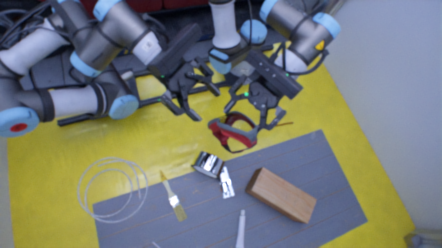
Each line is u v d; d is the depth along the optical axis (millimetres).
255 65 414
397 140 781
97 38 397
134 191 697
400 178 806
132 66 1734
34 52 432
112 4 378
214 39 674
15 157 681
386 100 782
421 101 673
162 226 672
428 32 605
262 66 406
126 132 765
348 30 852
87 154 718
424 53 631
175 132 792
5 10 1200
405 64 690
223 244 678
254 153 805
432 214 719
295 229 726
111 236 641
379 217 785
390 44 718
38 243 607
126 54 1756
